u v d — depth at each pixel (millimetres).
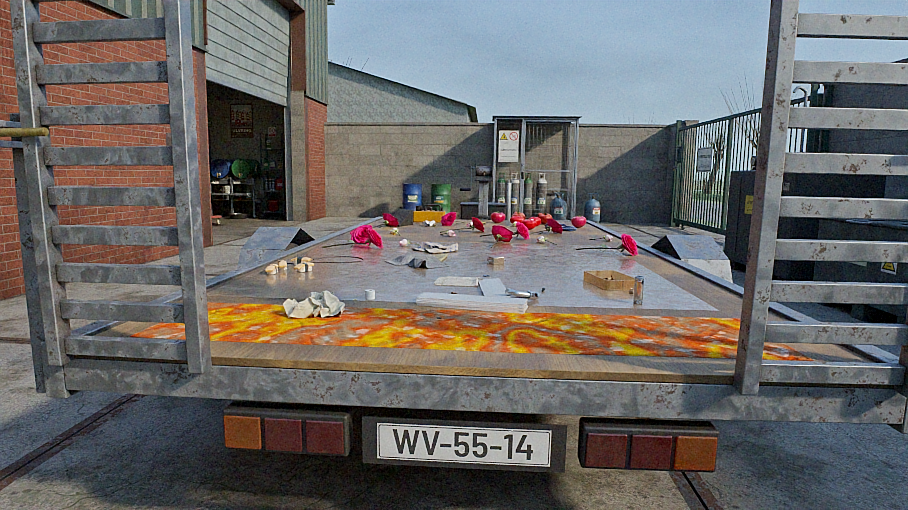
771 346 1189
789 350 1161
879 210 913
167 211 5792
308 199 10441
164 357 1063
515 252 2640
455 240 3108
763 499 1503
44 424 1892
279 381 1084
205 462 1674
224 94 11332
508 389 1050
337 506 1465
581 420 1082
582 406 1044
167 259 5630
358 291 1715
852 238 3521
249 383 1090
